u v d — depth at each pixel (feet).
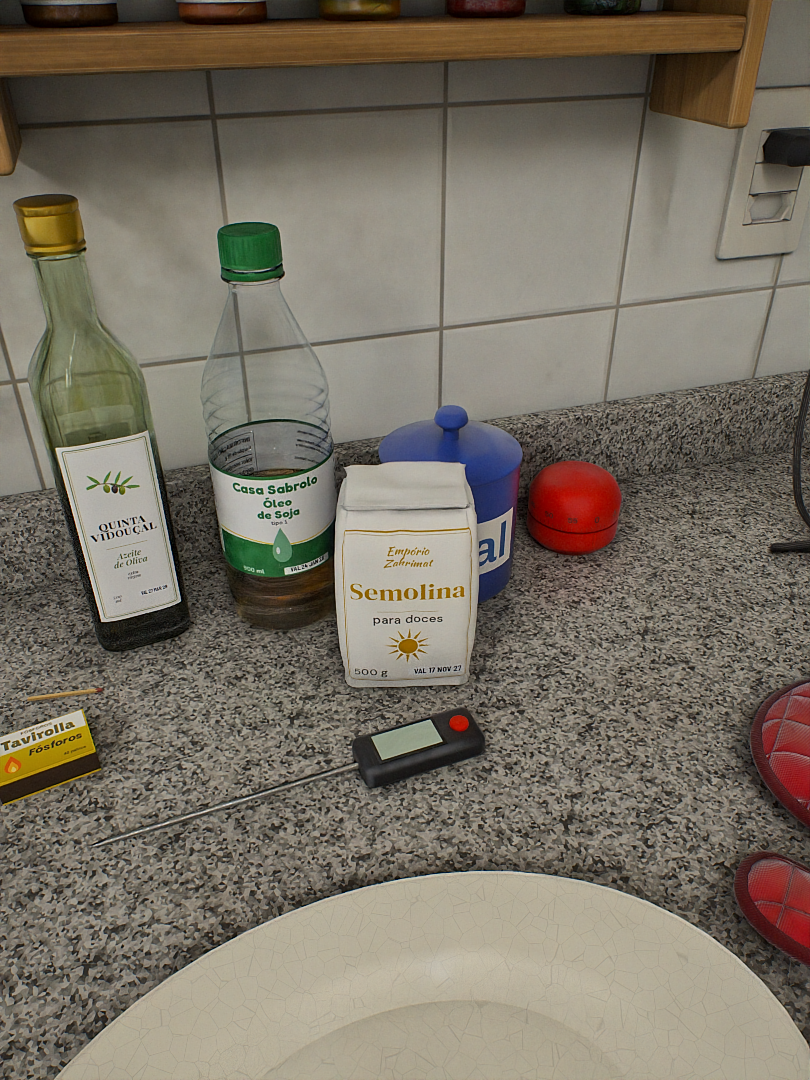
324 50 1.398
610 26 1.523
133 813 1.477
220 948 1.188
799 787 1.424
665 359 2.344
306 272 1.897
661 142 2.003
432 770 1.552
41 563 1.989
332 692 1.723
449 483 1.547
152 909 1.325
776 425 2.513
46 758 1.512
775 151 2.037
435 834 1.437
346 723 1.651
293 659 1.807
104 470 1.588
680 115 1.835
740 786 1.517
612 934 1.212
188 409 1.979
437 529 1.516
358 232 1.887
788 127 2.059
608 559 2.107
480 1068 1.110
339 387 2.073
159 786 1.526
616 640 1.851
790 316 2.404
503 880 1.275
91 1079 1.052
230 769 1.557
